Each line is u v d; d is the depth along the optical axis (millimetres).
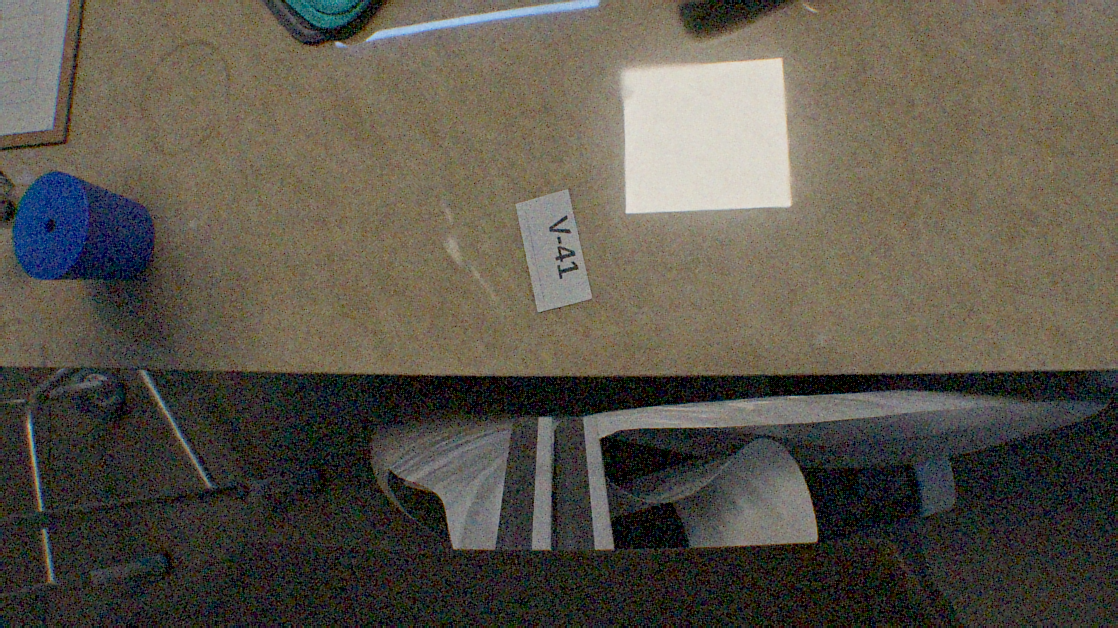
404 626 72
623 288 284
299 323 320
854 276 262
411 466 323
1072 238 242
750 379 549
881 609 75
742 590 79
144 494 1318
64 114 370
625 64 291
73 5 376
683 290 278
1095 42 245
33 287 370
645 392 548
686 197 280
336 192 320
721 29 282
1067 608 910
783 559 84
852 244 263
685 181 281
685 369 275
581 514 111
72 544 1360
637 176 286
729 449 233
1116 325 236
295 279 322
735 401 219
